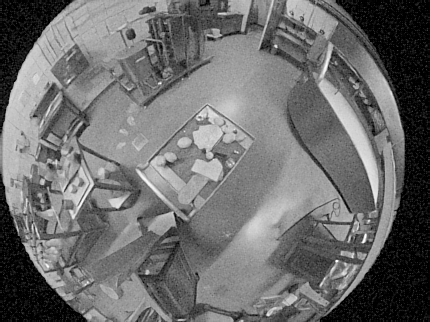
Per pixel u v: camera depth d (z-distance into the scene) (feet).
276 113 5.969
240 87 6.450
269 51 8.319
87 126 5.688
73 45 1.860
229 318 2.007
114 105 6.086
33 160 2.578
